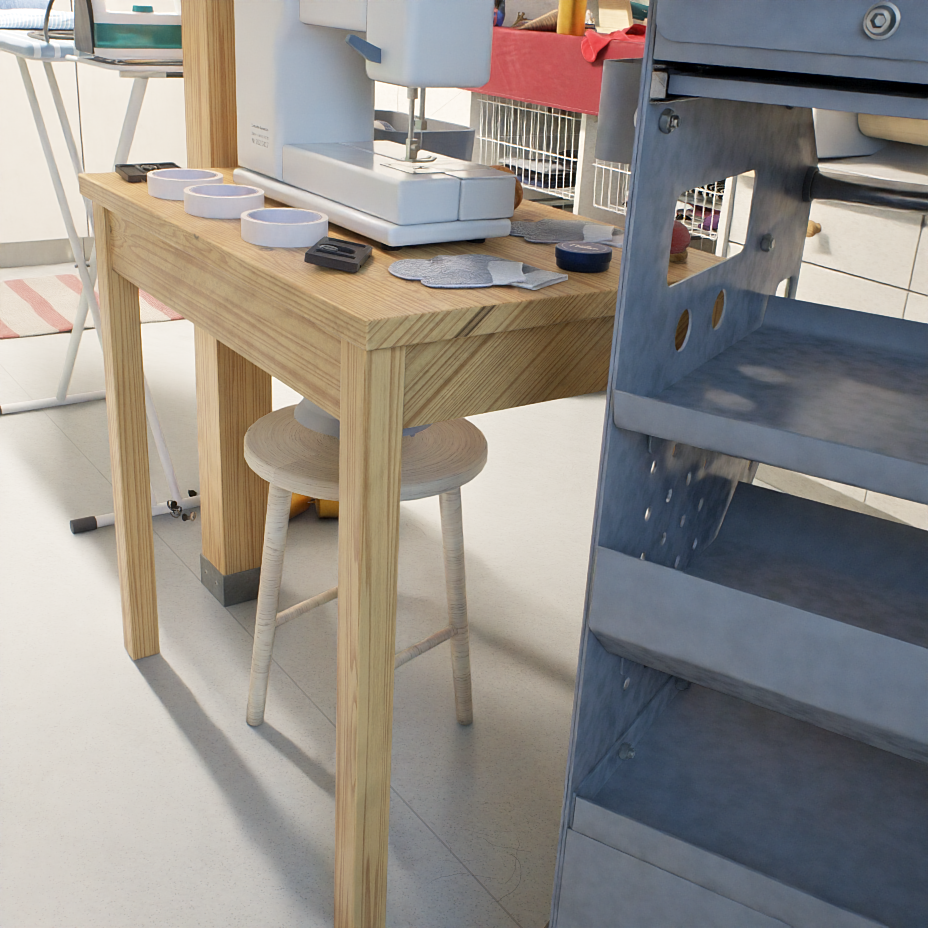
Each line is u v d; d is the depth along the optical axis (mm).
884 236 2160
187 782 1532
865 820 992
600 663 936
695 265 1234
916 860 949
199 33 1620
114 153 3992
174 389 2943
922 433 843
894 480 726
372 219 1217
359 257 1134
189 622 1905
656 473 939
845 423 854
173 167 1560
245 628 1897
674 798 1004
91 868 1378
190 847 1420
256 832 1451
